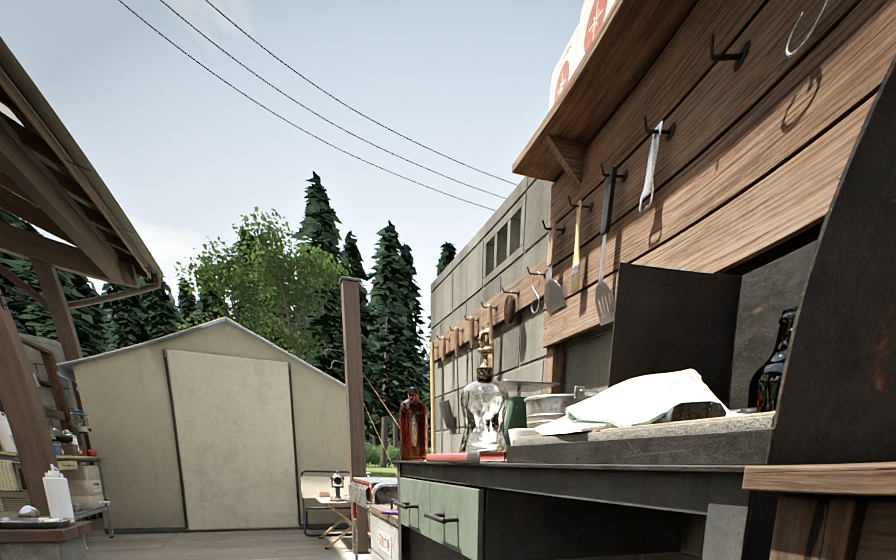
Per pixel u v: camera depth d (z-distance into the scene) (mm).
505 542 1004
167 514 5163
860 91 881
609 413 703
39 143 4446
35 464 3438
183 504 5179
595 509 1065
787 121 958
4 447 3674
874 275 429
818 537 363
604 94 1301
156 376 4926
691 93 1135
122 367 4836
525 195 1901
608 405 741
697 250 1093
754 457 445
